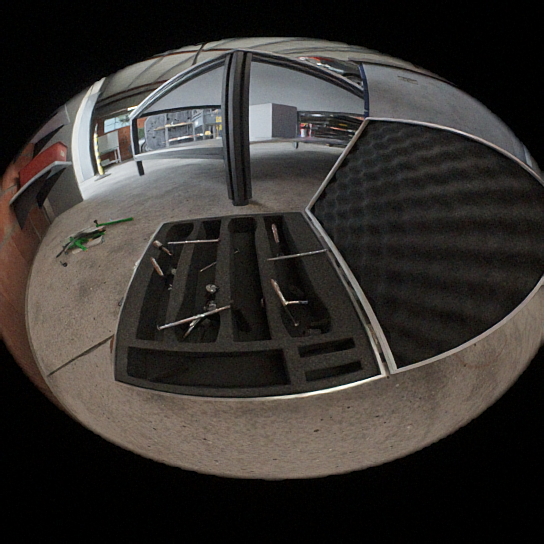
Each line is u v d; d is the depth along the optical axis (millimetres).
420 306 156
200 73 188
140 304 216
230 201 582
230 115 305
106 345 195
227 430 111
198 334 224
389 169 213
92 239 396
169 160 1716
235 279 314
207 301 232
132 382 121
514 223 58
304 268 280
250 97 824
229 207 546
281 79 397
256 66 208
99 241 425
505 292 65
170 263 341
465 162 97
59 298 247
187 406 140
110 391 120
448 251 135
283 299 222
